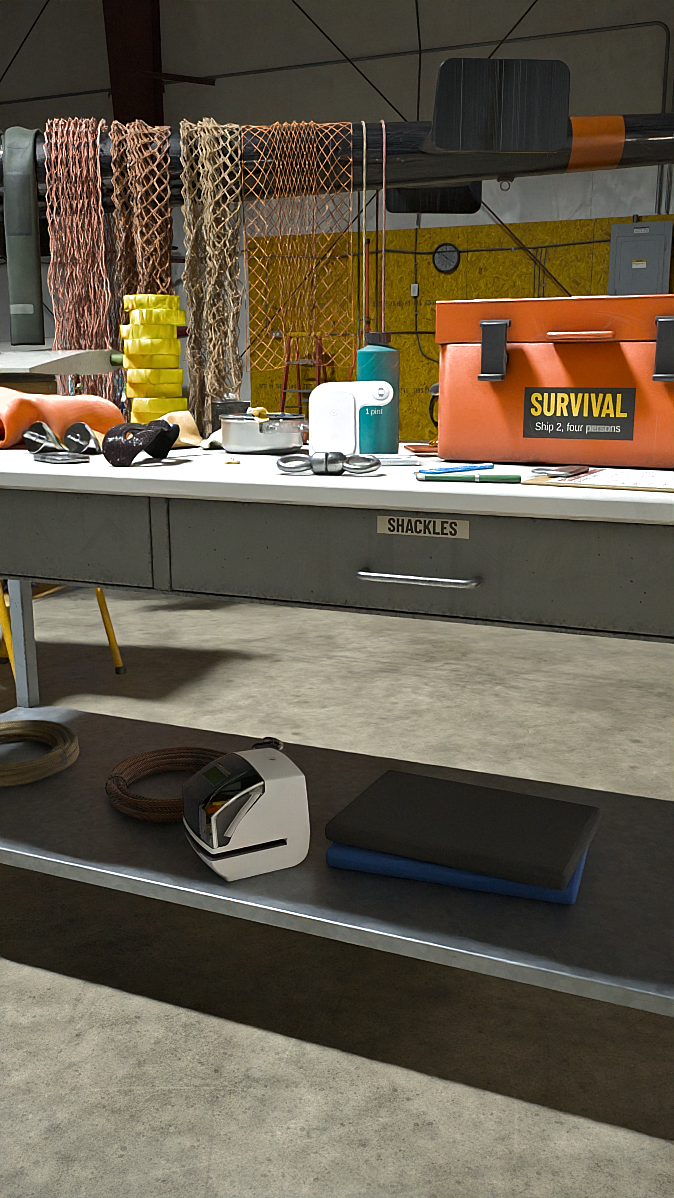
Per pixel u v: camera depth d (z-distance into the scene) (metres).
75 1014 1.737
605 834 1.866
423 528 1.379
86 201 4.040
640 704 3.334
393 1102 1.528
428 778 1.942
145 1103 1.526
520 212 9.845
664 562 1.266
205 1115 1.502
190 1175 1.390
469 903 1.626
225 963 1.885
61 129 4.038
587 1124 1.483
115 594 4.966
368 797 1.857
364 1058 1.625
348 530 1.423
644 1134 1.464
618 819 1.928
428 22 9.829
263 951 1.924
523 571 1.338
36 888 2.158
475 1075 1.586
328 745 2.975
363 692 3.461
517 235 9.847
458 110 3.554
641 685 3.534
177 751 2.176
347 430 1.642
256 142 4.101
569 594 1.320
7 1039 1.672
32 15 11.443
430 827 1.735
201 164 4.090
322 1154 1.427
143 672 3.691
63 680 3.597
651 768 2.801
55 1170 1.399
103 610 3.626
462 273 10.125
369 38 10.069
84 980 1.833
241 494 1.432
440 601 1.392
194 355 4.215
